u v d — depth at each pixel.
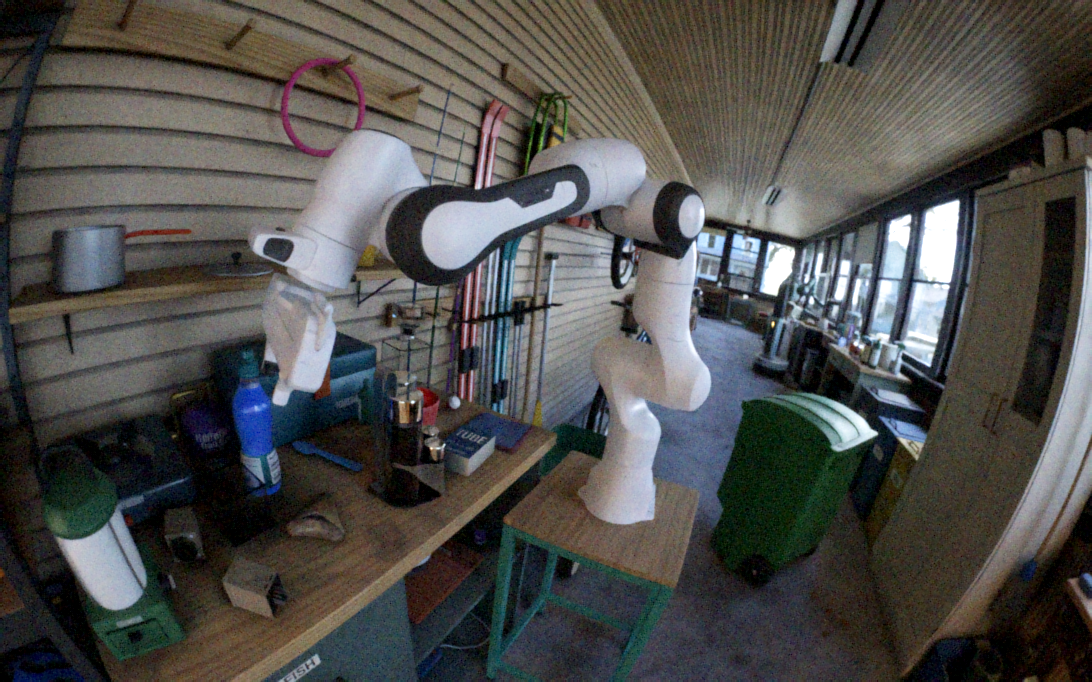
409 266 0.362
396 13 0.789
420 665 0.855
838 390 3.715
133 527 0.294
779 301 5.132
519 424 0.927
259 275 0.559
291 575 0.372
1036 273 0.713
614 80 2.274
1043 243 0.664
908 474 1.537
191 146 0.481
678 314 0.722
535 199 0.426
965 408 1.118
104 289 0.302
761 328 10.018
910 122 1.766
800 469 1.356
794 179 4.236
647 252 0.710
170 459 0.396
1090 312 0.430
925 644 0.735
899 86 1.456
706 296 10.688
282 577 0.362
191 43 0.372
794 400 1.571
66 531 0.112
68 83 0.176
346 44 0.713
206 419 0.512
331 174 0.356
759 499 1.514
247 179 0.624
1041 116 0.762
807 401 1.590
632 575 0.683
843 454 1.241
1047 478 0.536
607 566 0.702
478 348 1.502
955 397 1.215
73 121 0.222
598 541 0.751
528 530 0.763
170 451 0.411
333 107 0.755
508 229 0.413
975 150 1.570
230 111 0.531
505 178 1.514
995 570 0.621
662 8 1.622
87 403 0.355
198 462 0.492
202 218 0.553
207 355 0.623
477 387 1.697
